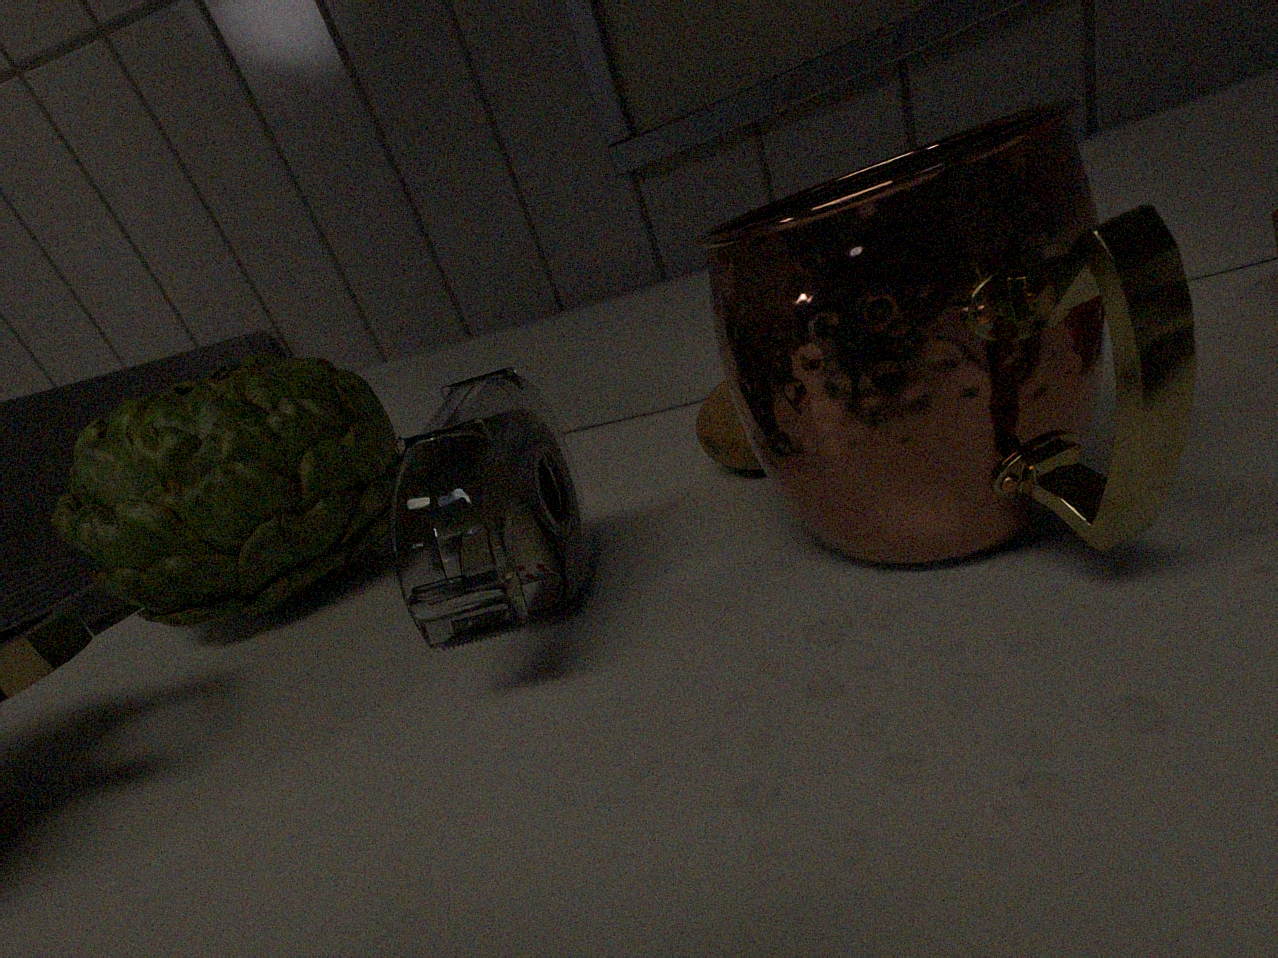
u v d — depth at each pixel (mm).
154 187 482
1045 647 156
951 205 149
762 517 254
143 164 477
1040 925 109
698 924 123
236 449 279
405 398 476
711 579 225
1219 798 118
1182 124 315
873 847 126
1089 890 111
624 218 408
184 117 456
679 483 311
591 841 146
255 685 262
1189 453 209
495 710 198
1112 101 334
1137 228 132
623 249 415
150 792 220
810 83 346
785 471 190
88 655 348
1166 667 143
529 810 159
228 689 266
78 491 291
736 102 357
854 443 170
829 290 157
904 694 155
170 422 288
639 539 270
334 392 322
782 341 168
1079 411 172
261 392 296
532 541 212
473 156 417
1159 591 162
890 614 181
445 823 165
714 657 187
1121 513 150
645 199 400
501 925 136
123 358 550
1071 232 158
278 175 455
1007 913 111
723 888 127
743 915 122
